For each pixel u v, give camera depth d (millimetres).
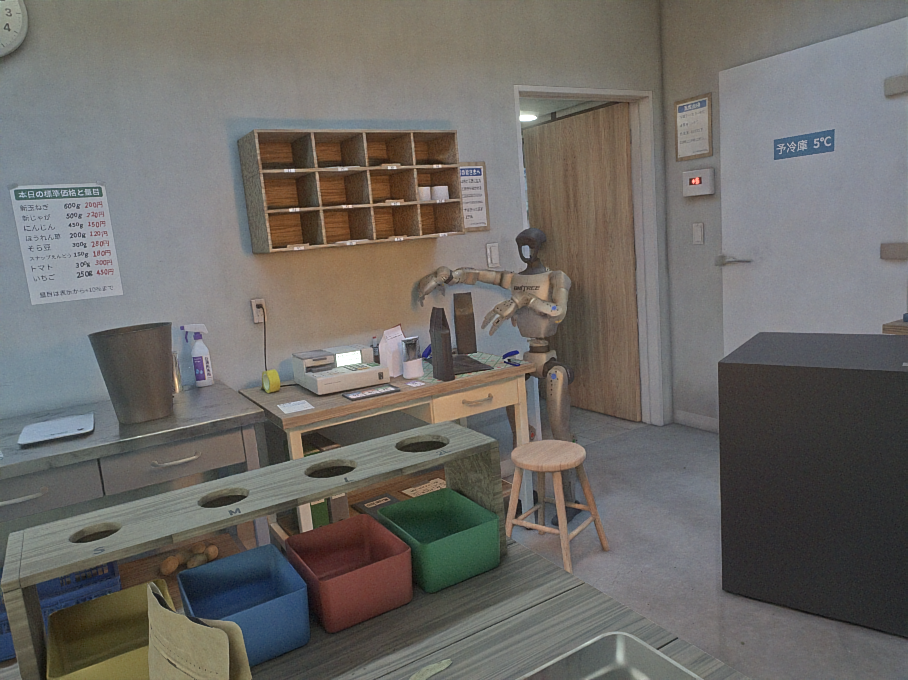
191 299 2631
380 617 941
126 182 2471
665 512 2961
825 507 2046
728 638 2057
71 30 2335
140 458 1989
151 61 2475
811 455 2043
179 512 874
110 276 2473
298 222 2821
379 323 3073
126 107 2447
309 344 2905
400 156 2887
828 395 1983
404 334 3147
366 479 939
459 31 3142
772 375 2069
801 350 2226
